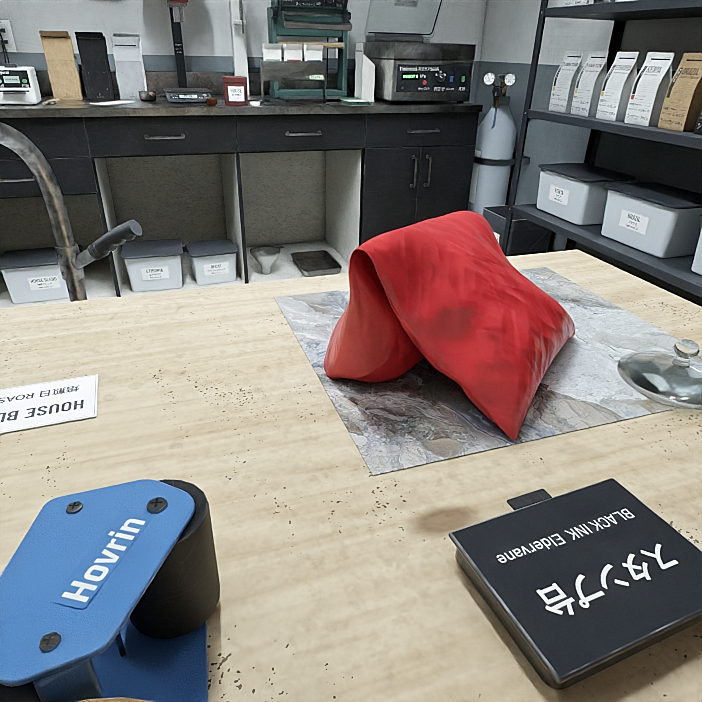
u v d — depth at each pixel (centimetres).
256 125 228.3
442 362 35.3
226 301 52.5
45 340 44.9
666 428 36.1
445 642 22.7
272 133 231.9
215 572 22.8
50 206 98.4
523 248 261.7
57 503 21.1
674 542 25.6
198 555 21.0
